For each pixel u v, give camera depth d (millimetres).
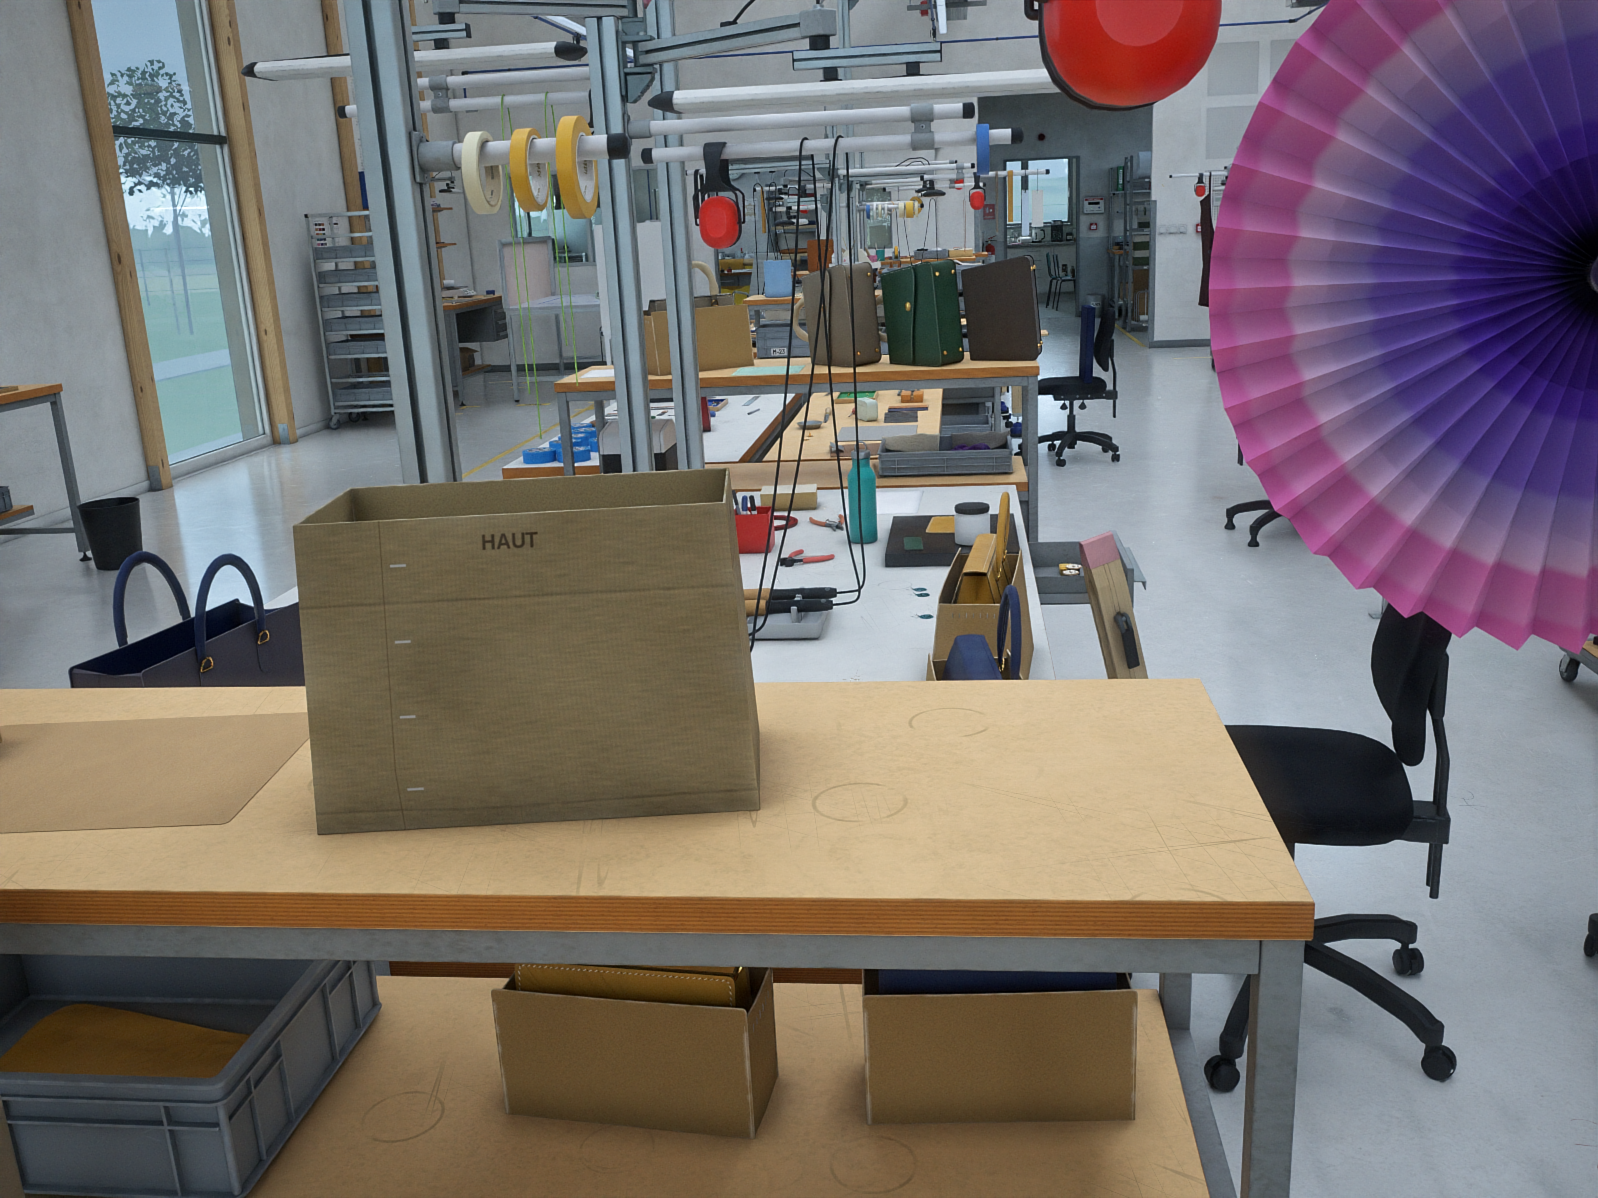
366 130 1663
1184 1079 1291
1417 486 698
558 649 1028
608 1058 1202
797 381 3943
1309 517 712
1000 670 1787
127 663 1861
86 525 6728
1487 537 698
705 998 1188
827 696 1303
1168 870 934
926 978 1186
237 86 9987
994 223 18579
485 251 14925
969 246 14362
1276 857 945
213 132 10096
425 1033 1376
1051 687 1298
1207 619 5147
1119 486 7598
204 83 10006
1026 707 1249
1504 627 710
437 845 1027
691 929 937
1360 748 2631
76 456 8225
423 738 1041
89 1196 1161
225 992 1424
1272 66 13582
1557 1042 2524
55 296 8053
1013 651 1649
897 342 4023
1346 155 657
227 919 976
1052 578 3470
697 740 1047
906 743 1179
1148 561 6006
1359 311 677
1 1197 935
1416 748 2335
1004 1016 1169
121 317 8678
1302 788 2477
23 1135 1148
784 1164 1160
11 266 7679
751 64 14108
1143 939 907
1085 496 7385
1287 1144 937
